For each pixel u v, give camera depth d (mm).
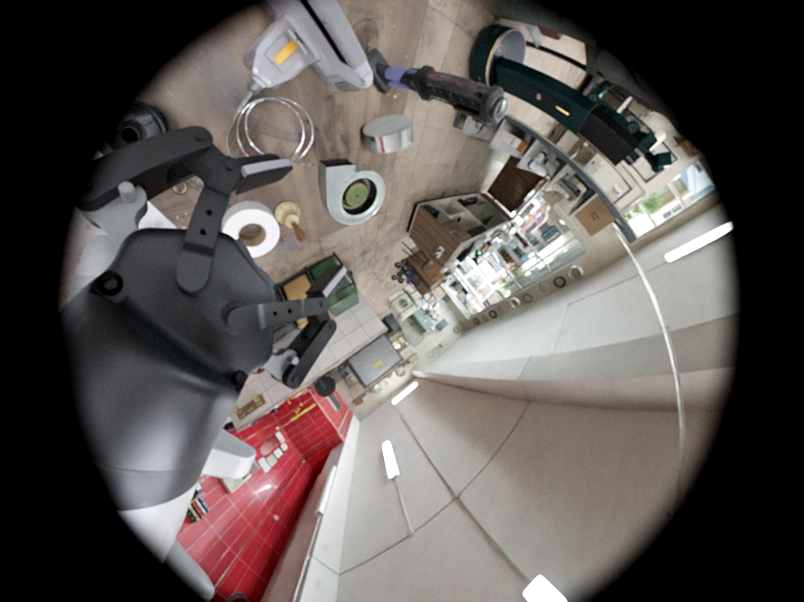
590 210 635
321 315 110
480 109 120
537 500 609
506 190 2090
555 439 957
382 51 110
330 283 113
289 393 1499
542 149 739
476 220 1979
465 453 1655
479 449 1569
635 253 1350
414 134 949
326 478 2121
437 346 7763
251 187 59
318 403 3837
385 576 487
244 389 1366
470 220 2058
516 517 592
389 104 238
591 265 2381
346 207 470
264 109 125
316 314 100
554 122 1232
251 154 181
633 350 598
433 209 1840
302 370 87
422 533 853
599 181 1304
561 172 638
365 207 526
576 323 1972
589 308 1890
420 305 5087
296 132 202
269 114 138
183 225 168
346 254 1961
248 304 58
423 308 7739
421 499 1301
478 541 567
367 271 2733
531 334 3032
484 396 2547
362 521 1256
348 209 483
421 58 370
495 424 1774
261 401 1366
